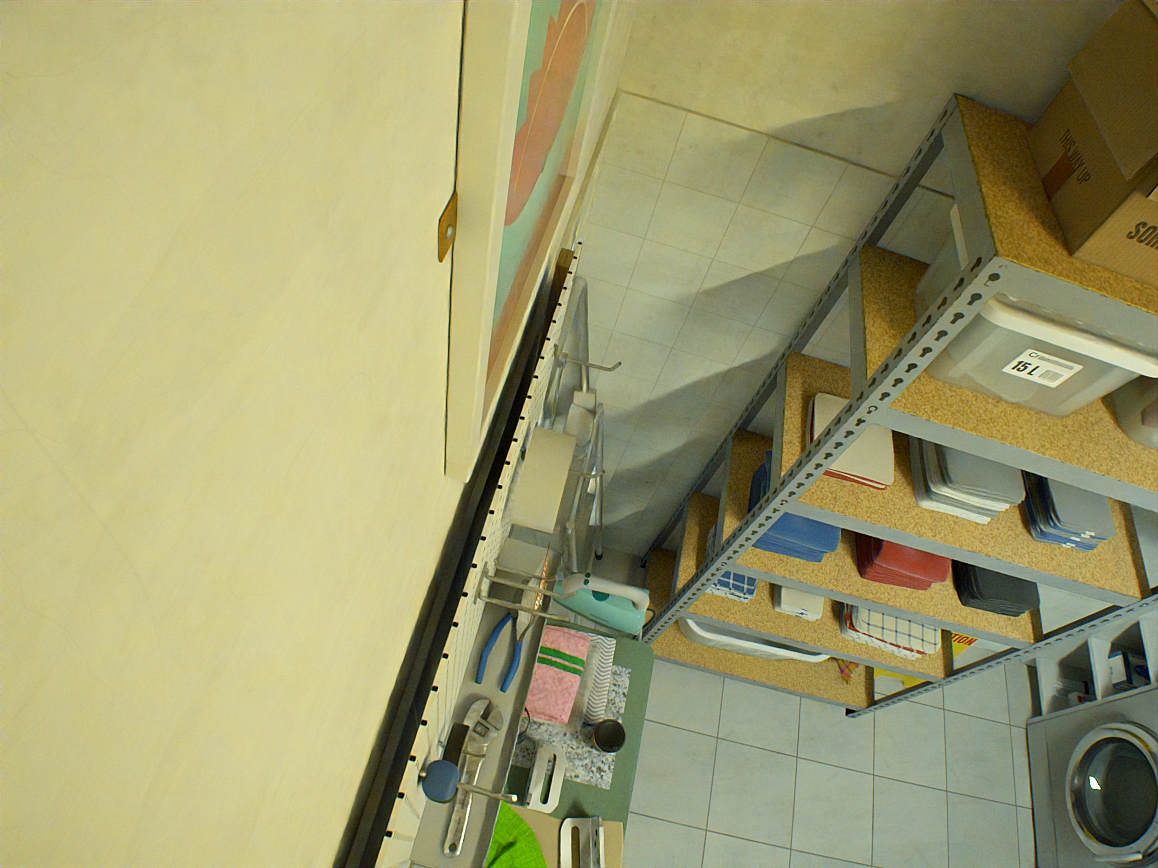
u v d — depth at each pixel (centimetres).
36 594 9.2
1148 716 201.8
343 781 40.2
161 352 10.8
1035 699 262.0
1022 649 168.7
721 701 241.4
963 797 236.3
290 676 23.4
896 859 221.3
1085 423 113.7
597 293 157.3
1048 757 237.9
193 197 10.5
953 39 97.7
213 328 12.3
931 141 106.8
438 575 61.1
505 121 24.0
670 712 236.3
